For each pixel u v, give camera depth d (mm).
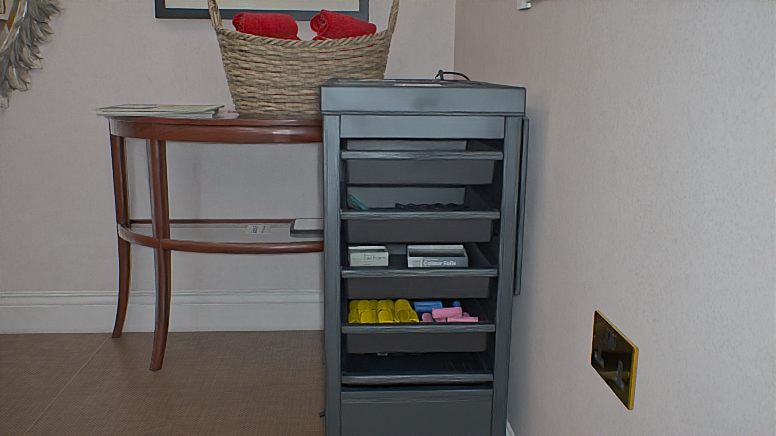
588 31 1085
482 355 1497
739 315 670
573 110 1157
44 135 2396
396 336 1395
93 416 1932
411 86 1278
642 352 890
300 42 2018
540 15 1351
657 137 846
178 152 2437
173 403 2012
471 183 1343
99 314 2521
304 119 2049
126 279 2441
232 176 2466
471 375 1404
